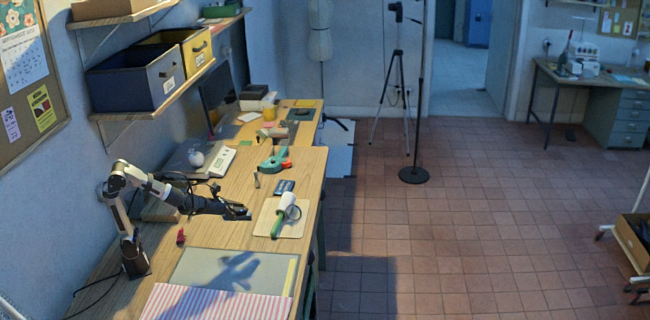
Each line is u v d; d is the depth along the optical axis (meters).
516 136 4.057
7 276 0.991
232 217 1.355
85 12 1.242
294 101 3.030
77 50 1.332
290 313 1.224
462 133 4.149
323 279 2.495
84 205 1.407
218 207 1.365
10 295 0.994
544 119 4.322
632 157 3.584
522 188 3.244
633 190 3.096
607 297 2.142
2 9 0.934
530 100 4.165
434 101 4.903
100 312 1.198
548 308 2.148
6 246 0.999
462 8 7.102
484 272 2.461
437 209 3.068
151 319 1.179
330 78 4.389
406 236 2.817
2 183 0.996
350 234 2.863
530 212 2.960
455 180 3.400
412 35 4.065
